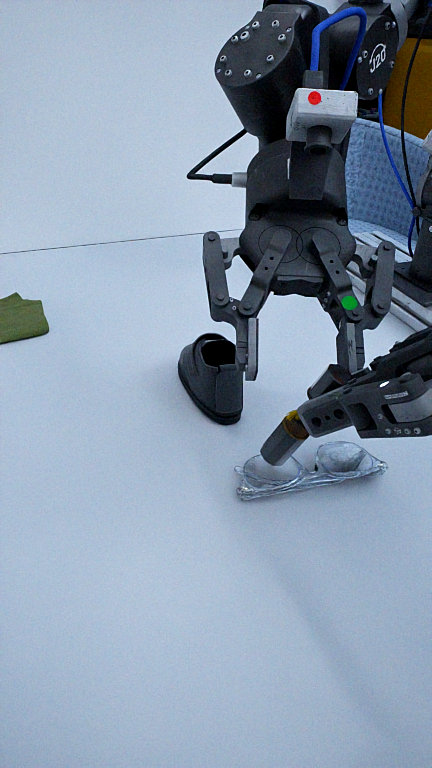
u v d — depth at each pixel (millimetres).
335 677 343
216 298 349
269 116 364
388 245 368
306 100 299
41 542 421
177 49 828
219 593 390
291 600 387
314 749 309
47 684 334
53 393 583
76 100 817
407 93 4706
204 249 363
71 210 905
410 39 4563
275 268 353
